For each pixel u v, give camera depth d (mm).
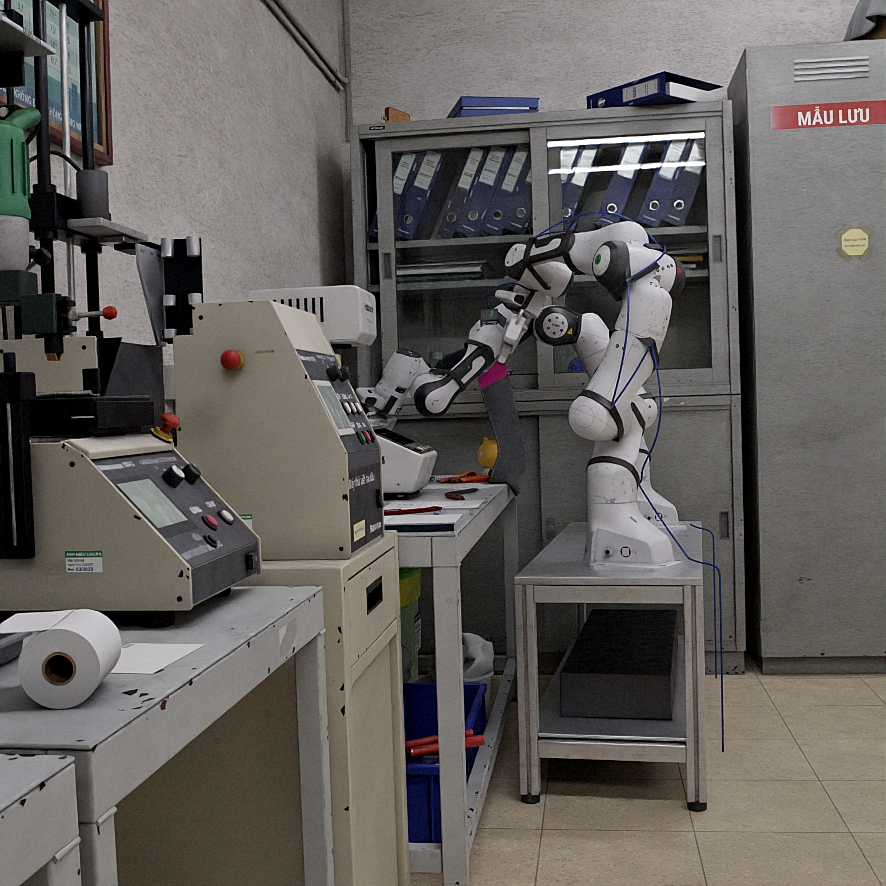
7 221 1186
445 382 2956
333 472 1406
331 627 1350
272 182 2991
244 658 1025
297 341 1448
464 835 1757
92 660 796
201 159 2437
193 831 1387
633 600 2246
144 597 1080
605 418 2317
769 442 3254
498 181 3456
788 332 3236
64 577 1091
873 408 3209
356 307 2418
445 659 1749
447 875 1763
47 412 1132
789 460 3248
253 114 2832
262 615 1146
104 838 722
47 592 1094
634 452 2417
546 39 3742
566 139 3345
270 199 2968
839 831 2097
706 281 3670
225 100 2611
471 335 3017
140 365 1589
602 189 3720
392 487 2402
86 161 1624
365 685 1526
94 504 1083
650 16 3690
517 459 2852
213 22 2535
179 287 1615
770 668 3318
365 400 2999
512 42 3758
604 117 3315
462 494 2506
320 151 3546
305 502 1413
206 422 1427
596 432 2328
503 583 3445
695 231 3350
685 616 2220
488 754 2252
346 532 1407
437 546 1744
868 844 2028
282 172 3093
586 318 3009
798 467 3246
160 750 820
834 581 3243
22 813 619
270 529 1421
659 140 3624
